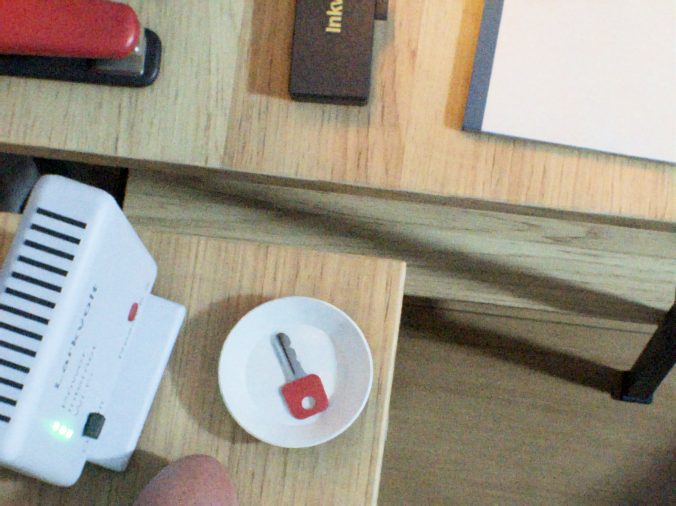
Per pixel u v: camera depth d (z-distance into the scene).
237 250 0.959
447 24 1.044
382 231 1.542
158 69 1.033
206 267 0.957
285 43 1.042
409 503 1.731
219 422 0.942
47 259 0.780
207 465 0.898
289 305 0.937
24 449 0.777
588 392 1.749
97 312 0.826
